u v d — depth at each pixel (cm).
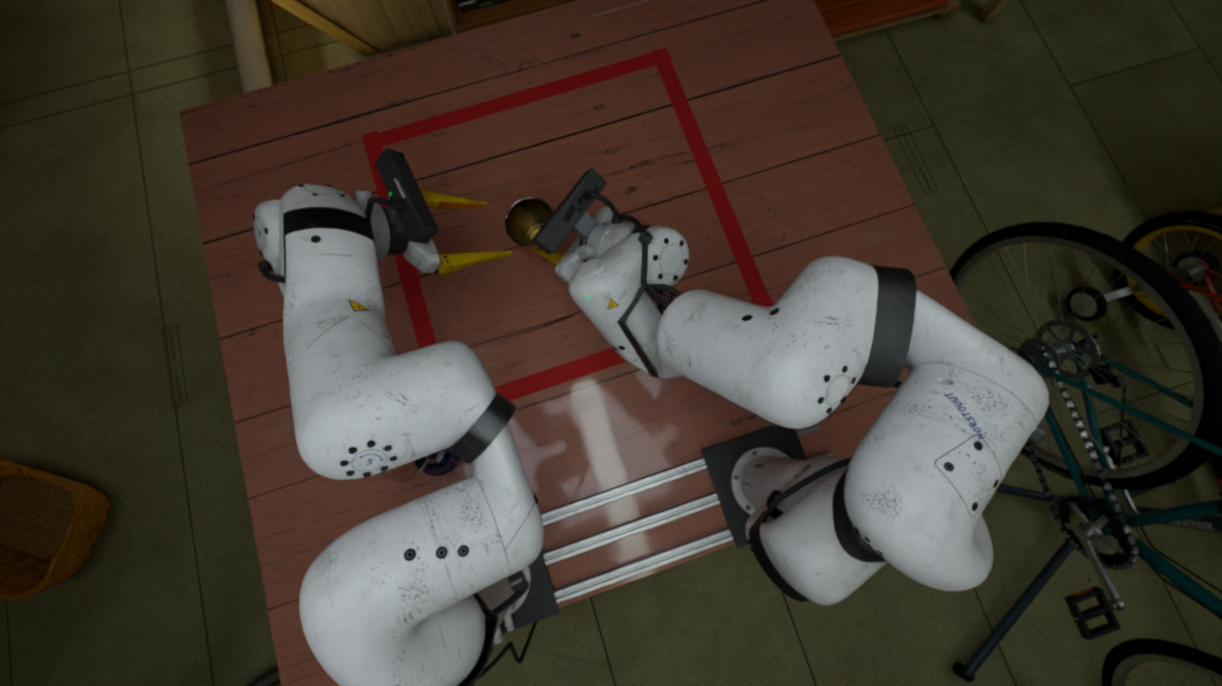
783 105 107.9
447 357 38.2
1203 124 194.4
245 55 185.7
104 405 171.0
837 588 47.2
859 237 101.7
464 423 37.8
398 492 91.3
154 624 157.1
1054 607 158.9
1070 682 154.5
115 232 184.0
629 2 113.2
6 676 154.0
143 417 170.3
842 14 194.0
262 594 159.0
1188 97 196.9
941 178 189.4
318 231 44.8
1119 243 102.5
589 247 64.5
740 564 161.2
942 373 35.5
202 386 172.5
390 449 35.6
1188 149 192.2
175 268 181.2
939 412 33.9
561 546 88.8
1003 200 187.6
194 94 195.9
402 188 60.5
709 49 110.7
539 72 109.4
